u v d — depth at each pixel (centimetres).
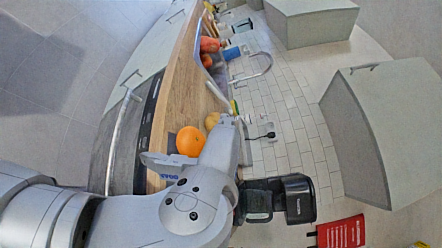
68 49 41.3
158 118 22.8
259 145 71.8
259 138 73.3
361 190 29.2
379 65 26.3
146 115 30.2
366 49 54.1
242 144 51.9
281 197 37.2
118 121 27.0
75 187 40.9
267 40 100.0
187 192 6.6
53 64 33.6
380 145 21.6
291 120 68.2
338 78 37.5
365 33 56.3
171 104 24.7
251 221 32.2
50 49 29.7
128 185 24.8
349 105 34.8
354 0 47.8
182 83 30.2
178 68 29.4
